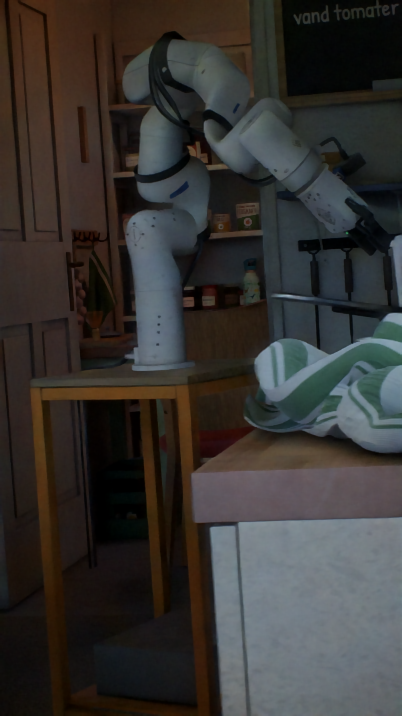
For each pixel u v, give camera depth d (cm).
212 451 443.2
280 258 400.7
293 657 99.8
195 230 292.7
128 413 618.4
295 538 99.2
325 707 99.6
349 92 392.0
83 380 278.1
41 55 495.6
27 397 463.3
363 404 104.1
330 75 393.6
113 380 274.5
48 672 365.6
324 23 393.0
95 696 289.4
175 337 288.3
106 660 288.4
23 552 450.4
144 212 287.3
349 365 108.8
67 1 576.8
